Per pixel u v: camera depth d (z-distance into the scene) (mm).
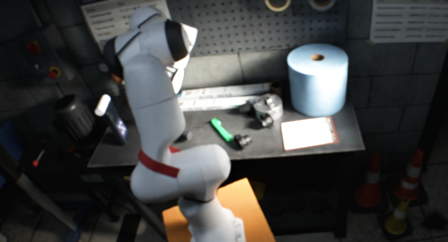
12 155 1254
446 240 1752
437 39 1396
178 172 634
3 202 1804
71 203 1794
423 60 1485
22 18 1041
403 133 1868
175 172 631
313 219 1682
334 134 1212
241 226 928
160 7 1130
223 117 1303
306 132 1222
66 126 1245
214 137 1211
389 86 1587
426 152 2020
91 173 1484
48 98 1378
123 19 1138
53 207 1472
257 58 1389
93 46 1219
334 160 1889
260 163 1940
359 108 1680
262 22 1244
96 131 1404
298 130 1231
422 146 1968
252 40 1300
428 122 1805
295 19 1251
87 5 1061
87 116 1335
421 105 1710
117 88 1405
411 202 1957
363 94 1610
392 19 1304
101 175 1503
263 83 1495
